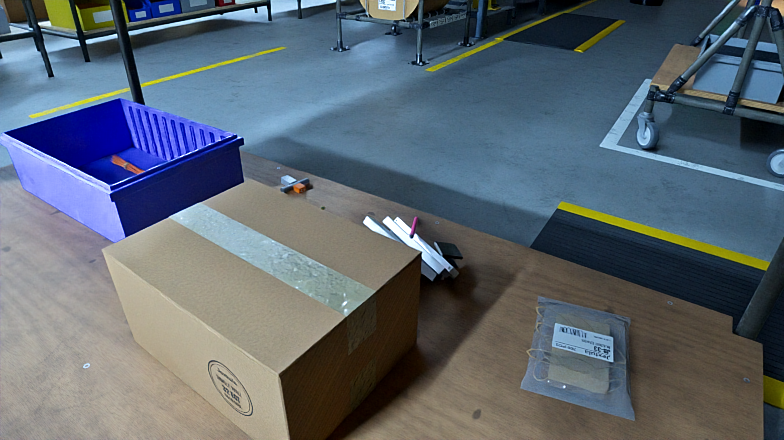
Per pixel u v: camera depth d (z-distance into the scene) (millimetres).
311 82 2375
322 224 622
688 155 1720
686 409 567
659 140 1834
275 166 1107
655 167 1626
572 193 1455
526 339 664
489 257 825
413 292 592
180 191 866
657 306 725
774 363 879
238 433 533
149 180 797
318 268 544
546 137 1829
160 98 2141
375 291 512
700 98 2315
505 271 793
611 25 3928
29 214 912
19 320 670
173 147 1079
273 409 456
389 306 551
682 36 3690
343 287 517
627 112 2100
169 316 519
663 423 551
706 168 1628
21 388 572
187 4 3154
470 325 686
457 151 1700
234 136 935
